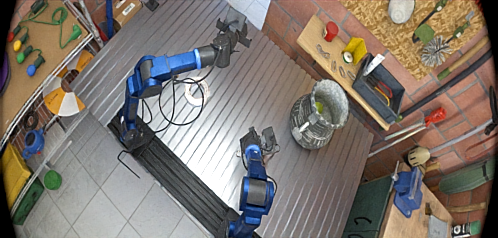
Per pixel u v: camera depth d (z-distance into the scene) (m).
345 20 1.348
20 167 1.064
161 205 1.701
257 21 2.447
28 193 1.287
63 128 1.692
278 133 1.212
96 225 1.553
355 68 1.391
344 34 1.408
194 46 1.261
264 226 1.052
